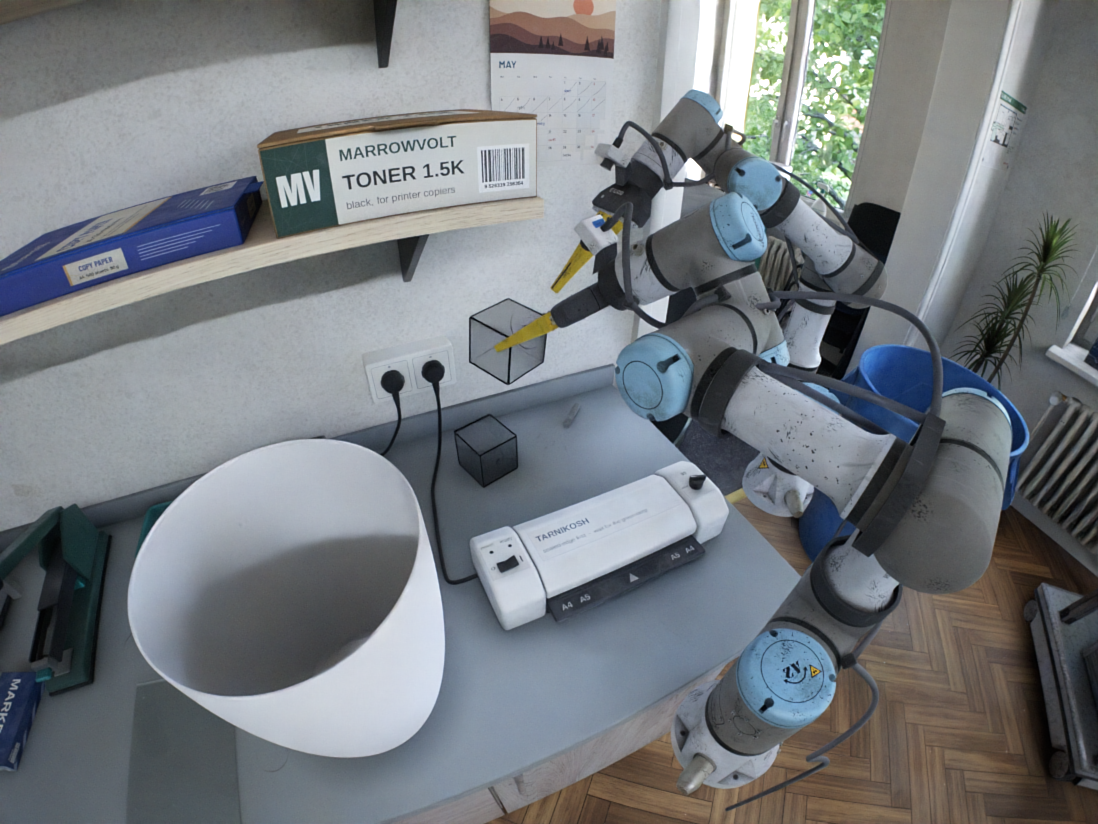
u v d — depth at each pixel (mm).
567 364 974
